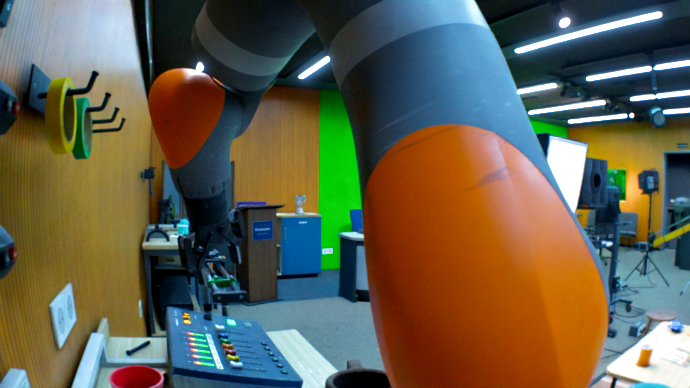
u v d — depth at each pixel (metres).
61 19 0.552
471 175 0.207
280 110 5.936
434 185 0.214
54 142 0.444
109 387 0.700
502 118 0.224
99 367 0.761
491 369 0.167
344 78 0.297
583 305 0.178
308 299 4.619
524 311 0.170
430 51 0.250
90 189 1.007
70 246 0.744
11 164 0.403
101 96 1.111
